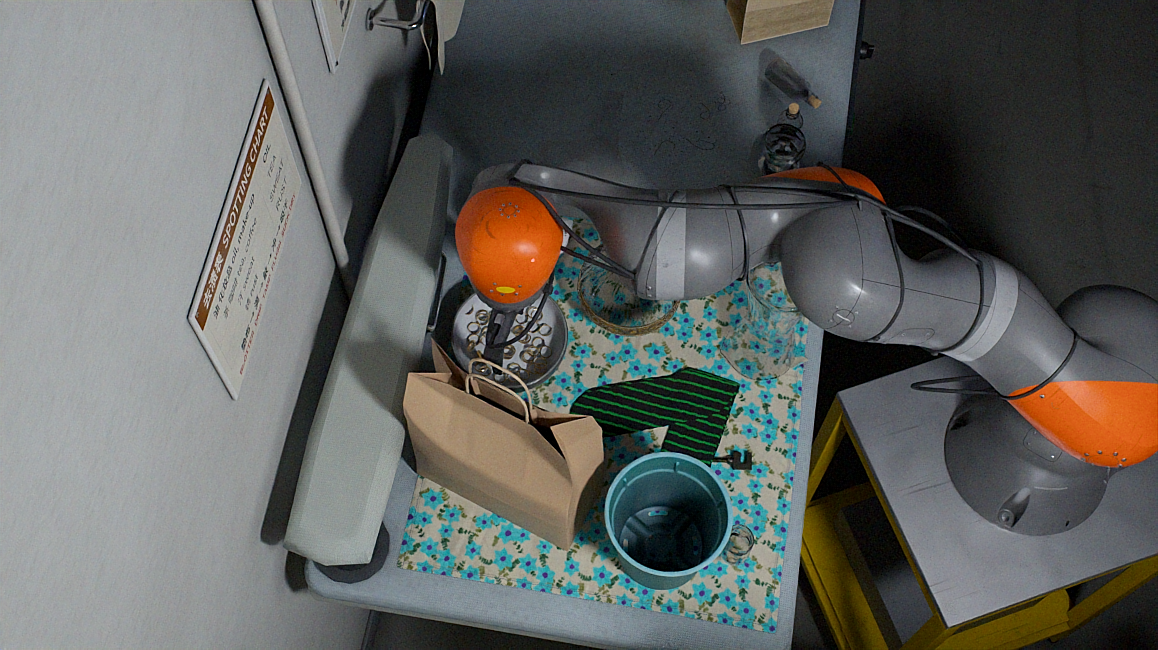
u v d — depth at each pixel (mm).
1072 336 1765
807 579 2871
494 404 1959
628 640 1921
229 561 1721
